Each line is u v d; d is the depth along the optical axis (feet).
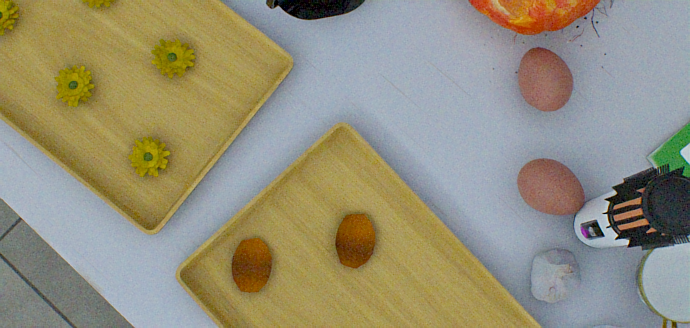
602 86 3.675
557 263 3.449
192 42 3.692
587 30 3.703
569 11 3.451
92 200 3.621
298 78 3.679
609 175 3.632
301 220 3.606
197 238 3.603
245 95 3.666
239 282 3.538
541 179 3.443
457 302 3.568
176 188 3.621
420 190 3.625
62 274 5.935
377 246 3.594
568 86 3.492
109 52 3.687
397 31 3.702
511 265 3.590
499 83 3.677
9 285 5.926
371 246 3.576
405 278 3.579
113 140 3.644
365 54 3.691
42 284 5.927
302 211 3.611
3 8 3.663
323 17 3.638
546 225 3.609
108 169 3.631
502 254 3.595
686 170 3.602
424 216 3.589
